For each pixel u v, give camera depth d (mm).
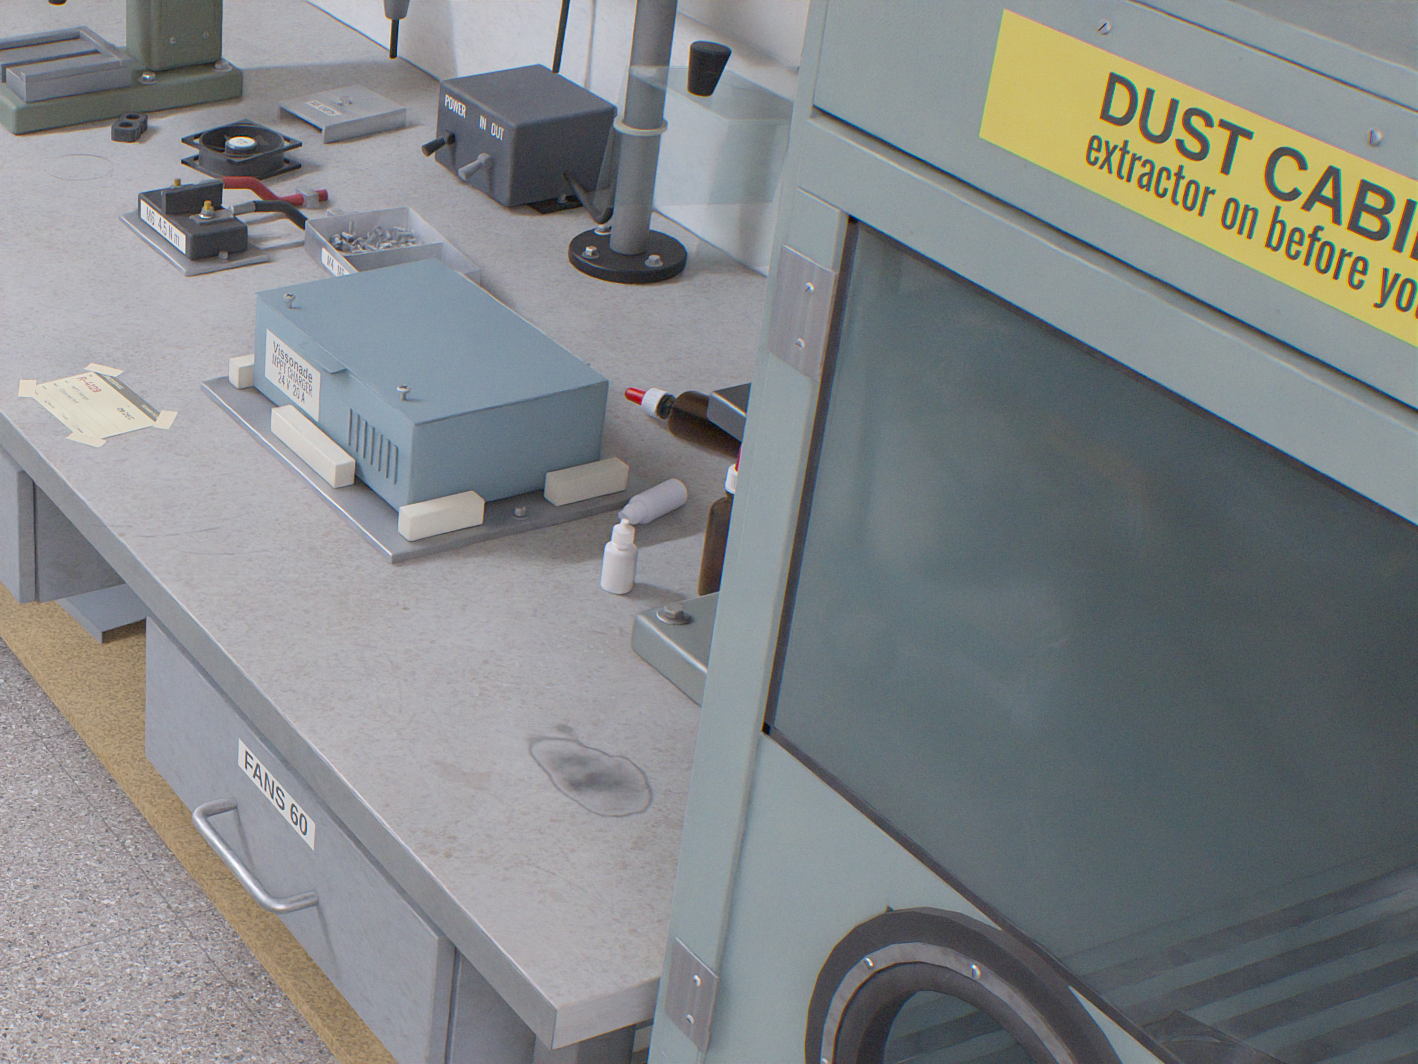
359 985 1655
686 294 2126
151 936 2849
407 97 2530
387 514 1798
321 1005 2438
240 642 1672
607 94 2306
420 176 2354
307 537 1788
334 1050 2403
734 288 2135
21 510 2064
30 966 2808
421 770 1546
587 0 2302
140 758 2793
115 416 1947
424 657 1654
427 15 2563
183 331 2077
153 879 2938
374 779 1538
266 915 2556
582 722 1588
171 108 2507
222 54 2645
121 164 2389
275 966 2490
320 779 1567
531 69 2346
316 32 2700
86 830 3020
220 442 1911
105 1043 2698
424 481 1769
